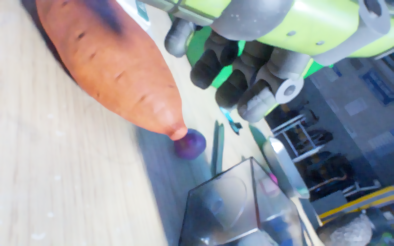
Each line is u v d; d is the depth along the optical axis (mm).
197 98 415
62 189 155
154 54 200
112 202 178
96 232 157
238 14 50
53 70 201
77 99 205
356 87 6085
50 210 142
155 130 200
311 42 64
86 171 175
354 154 5813
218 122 432
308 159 6348
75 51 179
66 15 181
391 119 5557
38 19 219
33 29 207
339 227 491
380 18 66
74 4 181
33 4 224
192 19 53
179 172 261
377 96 5754
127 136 228
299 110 6371
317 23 58
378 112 5720
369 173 5571
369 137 5716
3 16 192
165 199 223
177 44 127
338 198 3604
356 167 5735
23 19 205
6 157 139
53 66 203
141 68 184
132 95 184
